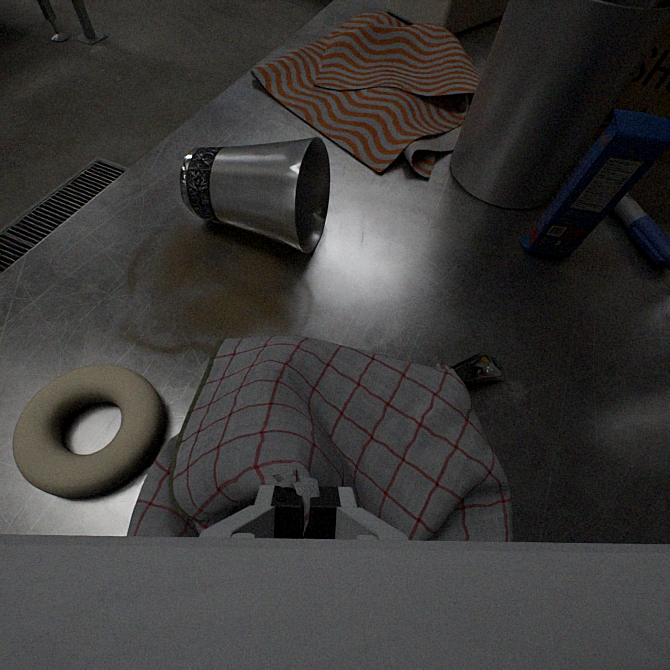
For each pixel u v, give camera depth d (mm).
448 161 391
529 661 58
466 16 530
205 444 176
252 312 278
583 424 255
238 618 63
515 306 301
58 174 1632
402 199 355
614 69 261
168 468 210
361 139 394
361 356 244
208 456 166
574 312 303
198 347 260
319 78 445
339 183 359
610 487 235
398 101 409
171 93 2009
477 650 59
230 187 270
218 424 184
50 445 206
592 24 242
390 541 88
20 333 255
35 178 1609
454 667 56
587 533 220
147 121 1870
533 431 249
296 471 134
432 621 65
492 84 303
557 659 59
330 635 61
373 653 58
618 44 248
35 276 279
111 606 64
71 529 201
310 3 2681
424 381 233
